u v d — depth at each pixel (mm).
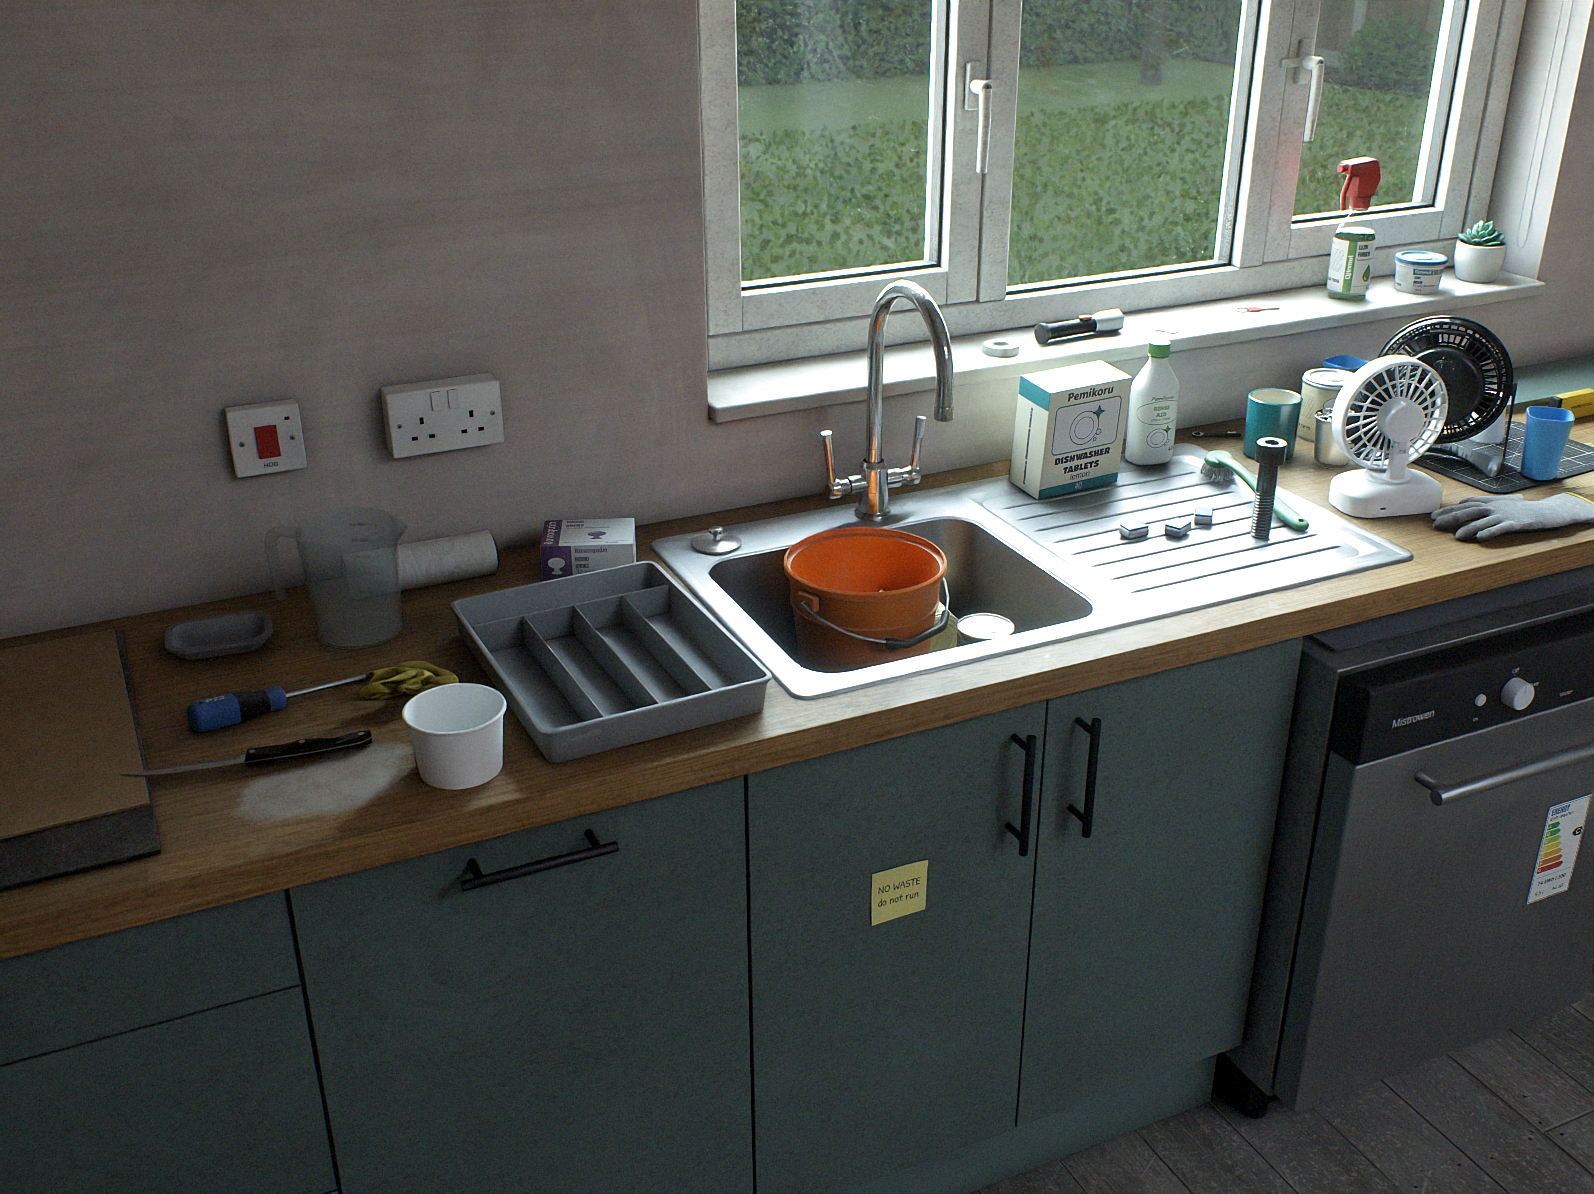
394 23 1839
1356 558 2115
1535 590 2224
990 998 2080
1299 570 2081
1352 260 2644
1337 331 2660
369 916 1624
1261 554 2143
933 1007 2040
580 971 1770
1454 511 2214
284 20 1788
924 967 2004
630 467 2196
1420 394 2253
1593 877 2377
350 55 1832
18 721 1720
